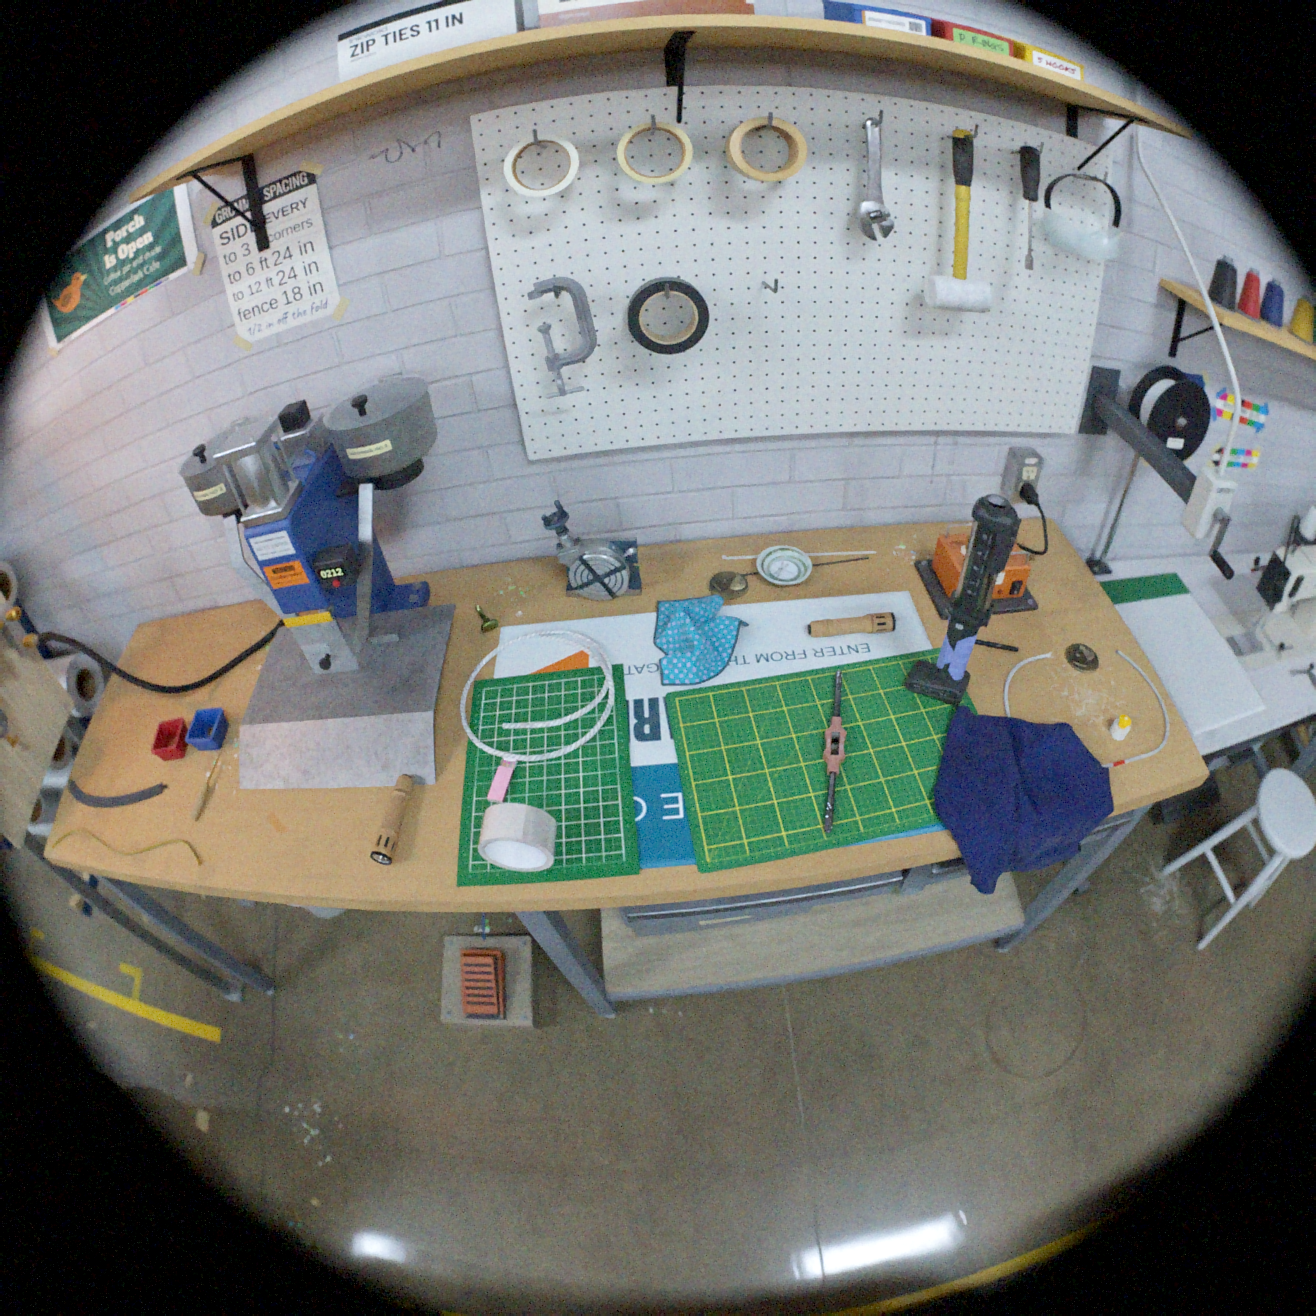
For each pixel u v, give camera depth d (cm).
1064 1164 99.1
